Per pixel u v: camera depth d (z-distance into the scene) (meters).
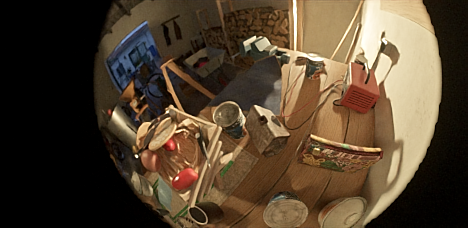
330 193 0.148
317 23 1.190
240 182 0.215
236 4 1.677
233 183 0.211
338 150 0.166
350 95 0.317
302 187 0.189
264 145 0.215
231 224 0.085
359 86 0.282
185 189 0.089
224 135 0.343
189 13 2.764
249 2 1.520
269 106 0.428
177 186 0.076
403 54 0.146
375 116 0.291
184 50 3.186
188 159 0.143
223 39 1.970
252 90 0.494
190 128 0.201
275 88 0.494
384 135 0.176
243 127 0.317
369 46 0.537
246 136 0.341
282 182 0.212
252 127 0.256
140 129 0.113
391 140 0.127
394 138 0.116
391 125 0.159
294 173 0.229
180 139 0.175
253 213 0.132
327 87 0.460
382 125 0.213
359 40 0.843
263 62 0.610
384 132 0.183
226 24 1.699
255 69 0.632
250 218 0.115
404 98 0.127
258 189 0.200
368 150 0.134
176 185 0.077
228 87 0.515
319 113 0.372
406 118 0.094
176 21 2.479
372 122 0.276
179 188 0.077
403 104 0.126
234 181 0.216
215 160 0.195
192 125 0.210
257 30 1.453
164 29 2.156
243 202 0.163
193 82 1.119
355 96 0.305
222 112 0.299
